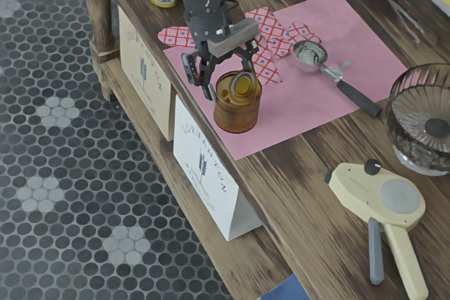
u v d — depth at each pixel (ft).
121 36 6.380
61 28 8.001
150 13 4.559
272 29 4.543
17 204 6.603
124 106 6.511
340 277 3.530
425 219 3.773
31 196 6.664
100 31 6.504
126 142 7.119
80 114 7.289
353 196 3.672
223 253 5.673
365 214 3.685
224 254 5.668
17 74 7.546
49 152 6.977
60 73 7.601
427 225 3.752
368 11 4.734
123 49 6.479
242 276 5.565
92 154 7.000
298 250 3.602
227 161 3.962
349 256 3.605
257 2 4.697
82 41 7.907
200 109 4.112
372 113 4.110
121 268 6.288
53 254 6.325
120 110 7.348
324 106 4.195
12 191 6.683
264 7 4.663
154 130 6.365
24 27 7.963
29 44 7.817
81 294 6.119
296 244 3.622
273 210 3.734
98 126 7.214
